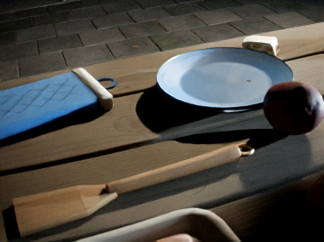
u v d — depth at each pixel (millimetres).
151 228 435
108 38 3081
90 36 3129
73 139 611
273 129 624
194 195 501
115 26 3303
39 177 531
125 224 458
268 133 615
